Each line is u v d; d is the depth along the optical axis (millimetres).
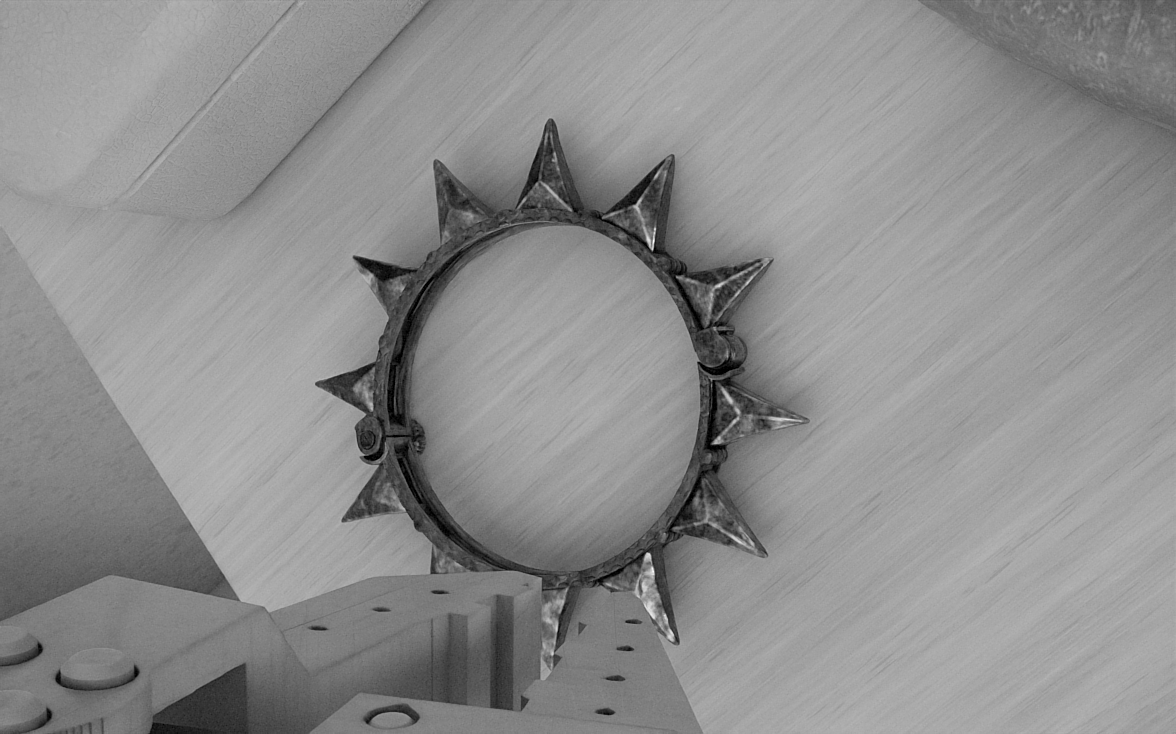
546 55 338
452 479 347
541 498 339
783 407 314
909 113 308
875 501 311
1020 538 300
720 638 323
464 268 346
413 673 196
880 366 310
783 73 318
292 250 363
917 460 308
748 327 321
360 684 185
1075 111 296
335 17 328
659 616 320
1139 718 292
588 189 334
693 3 325
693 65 325
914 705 308
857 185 312
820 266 315
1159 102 265
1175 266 289
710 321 315
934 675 307
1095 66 269
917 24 307
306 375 361
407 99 351
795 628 317
